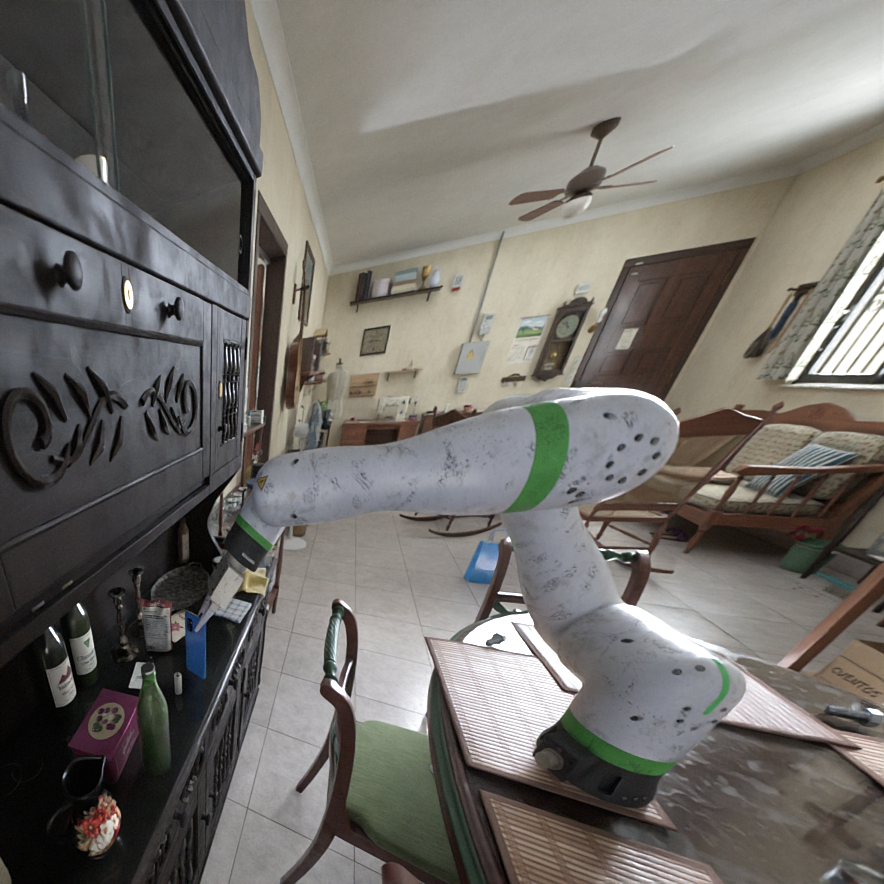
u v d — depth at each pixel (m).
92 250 0.440
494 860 0.551
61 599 0.498
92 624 1.027
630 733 0.554
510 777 0.647
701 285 3.702
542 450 0.419
